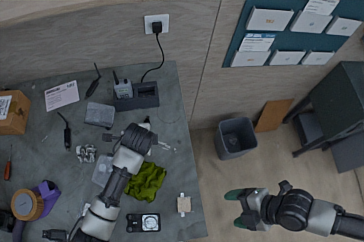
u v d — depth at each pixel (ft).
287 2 2.349
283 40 3.034
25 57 2.403
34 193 2.119
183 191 2.466
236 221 1.813
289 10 2.477
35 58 2.474
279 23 2.611
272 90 4.575
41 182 2.315
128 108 2.716
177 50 2.971
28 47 2.273
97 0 1.184
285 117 6.162
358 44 3.317
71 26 2.194
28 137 2.500
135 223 2.100
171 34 2.665
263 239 5.014
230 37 2.883
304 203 1.320
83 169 2.439
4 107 2.273
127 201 2.361
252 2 2.318
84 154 2.495
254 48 3.096
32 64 2.554
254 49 3.118
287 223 1.336
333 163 5.974
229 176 5.568
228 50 3.107
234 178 5.559
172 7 2.271
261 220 1.536
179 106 2.867
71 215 2.224
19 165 2.351
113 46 2.655
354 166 5.203
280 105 5.262
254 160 5.792
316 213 1.245
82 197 2.317
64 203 2.263
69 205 2.263
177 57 3.112
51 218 2.177
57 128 2.591
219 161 5.695
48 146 2.490
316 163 5.923
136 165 1.725
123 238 2.201
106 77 2.936
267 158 5.846
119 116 2.736
